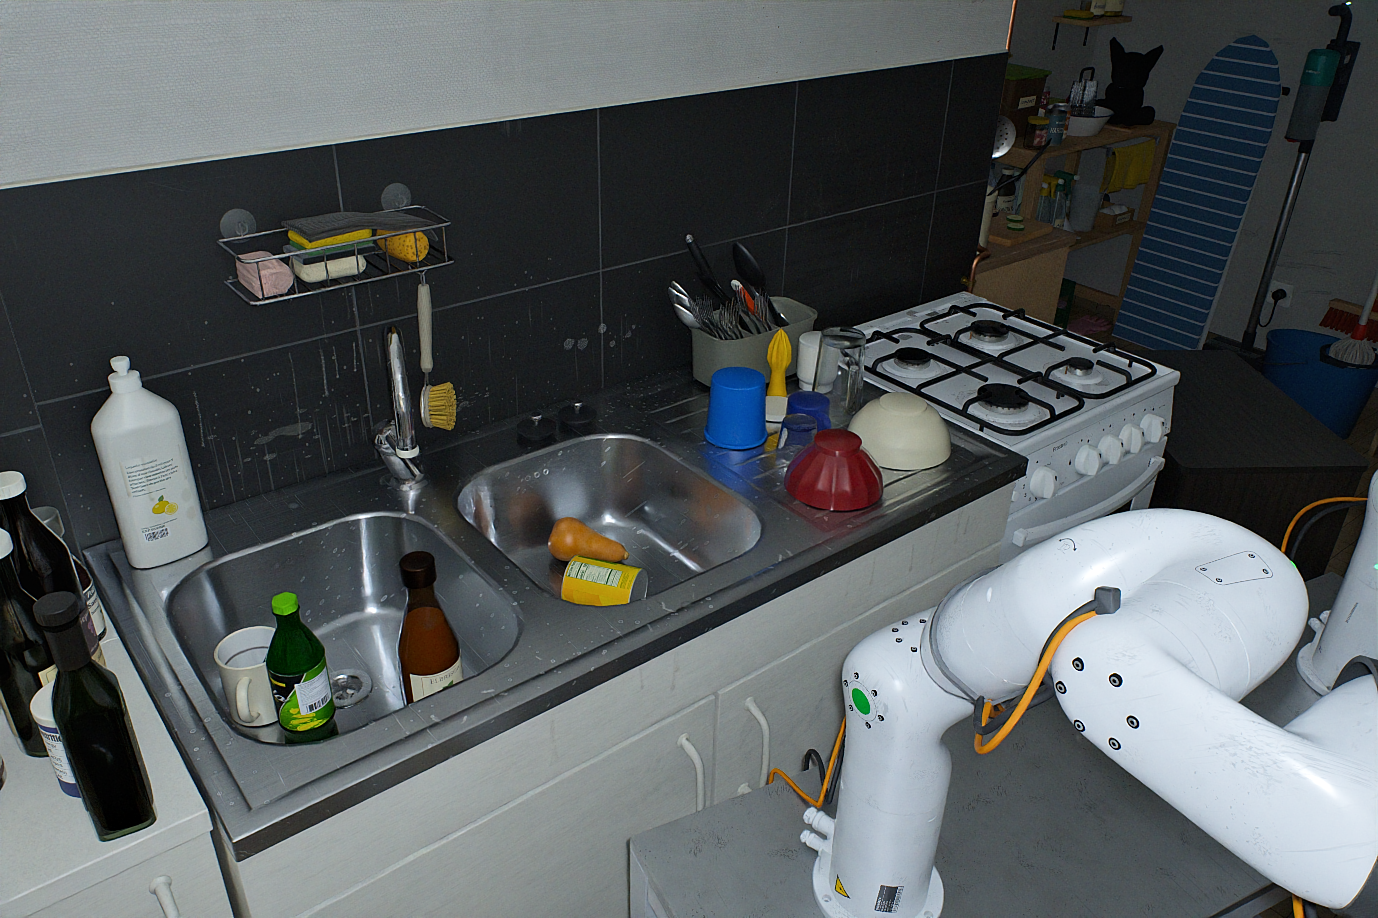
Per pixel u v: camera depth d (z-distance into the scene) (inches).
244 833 38.67
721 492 60.71
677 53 64.71
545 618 49.92
